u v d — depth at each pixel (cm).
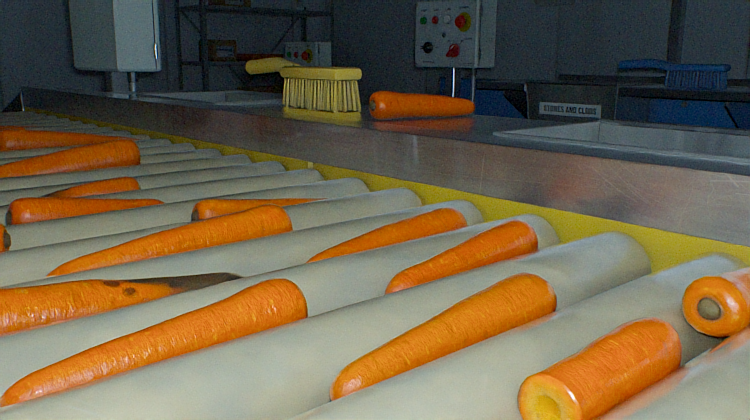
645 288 38.7
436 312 36.5
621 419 24.8
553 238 55.0
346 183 71.3
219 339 32.9
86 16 157.4
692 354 37.8
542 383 26.9
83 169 78.9
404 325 34.9
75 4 161.6
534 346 31.1
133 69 150.0
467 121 82.3
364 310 35.1
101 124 128.6
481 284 39.7
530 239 48.1
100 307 36.5
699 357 31.2
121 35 146.9
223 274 42.8
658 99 195.7
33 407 25.2
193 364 28.9
